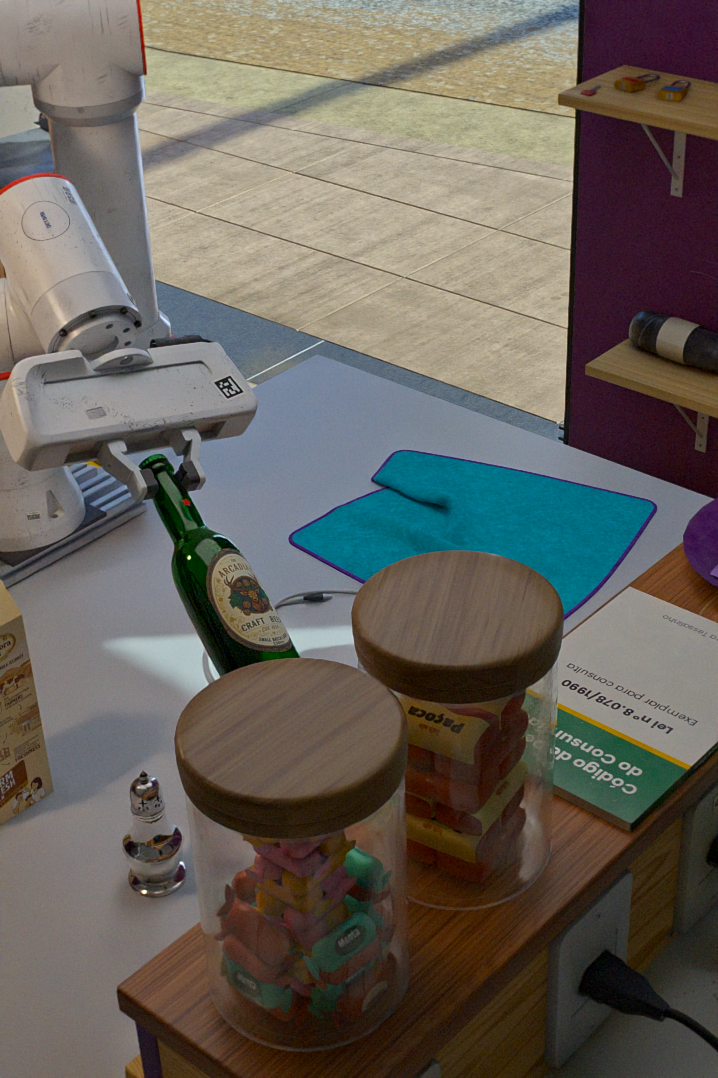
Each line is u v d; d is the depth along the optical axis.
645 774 1.006
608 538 1.907
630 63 2.788
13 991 1.353
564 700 1.071
